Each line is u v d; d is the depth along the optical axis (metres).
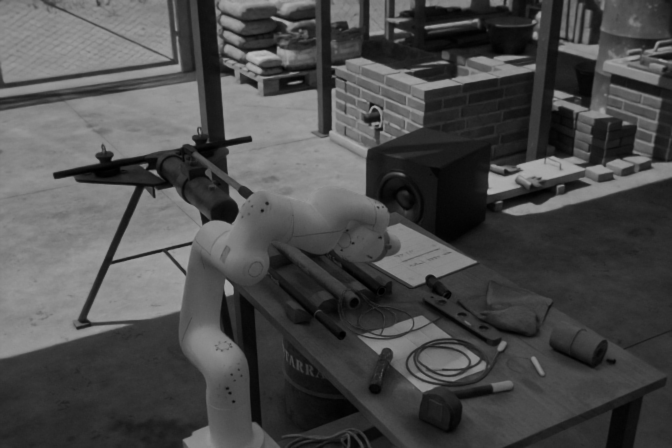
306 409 2.735
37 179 4.897
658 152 5.049
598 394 1.573
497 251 3.975
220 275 1.525
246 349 2.184
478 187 4.090
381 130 4.990
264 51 6.548
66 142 5.490
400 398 1.570
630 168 4.830
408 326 1.796
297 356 2.661
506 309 1.796
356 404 1.581
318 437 2.438
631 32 5.481
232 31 6.783
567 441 2.726
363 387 1.603
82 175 3.086
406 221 2.290
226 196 2.657
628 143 4.977
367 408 1.545
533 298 1.868
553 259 3.892
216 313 1.556
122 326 3.405
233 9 6.570
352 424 2.498
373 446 2.402
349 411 2.698
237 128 5.709
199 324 1.533
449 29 8.170
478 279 1.986
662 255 3.915
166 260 3.934
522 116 4.914
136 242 4.114
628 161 4.919
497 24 5.672
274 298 1.916
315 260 2.086
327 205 1.447
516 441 1.456
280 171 4.964
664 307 3.486
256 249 1.394
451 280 1.983
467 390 1.563
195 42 3.581
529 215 4.345
